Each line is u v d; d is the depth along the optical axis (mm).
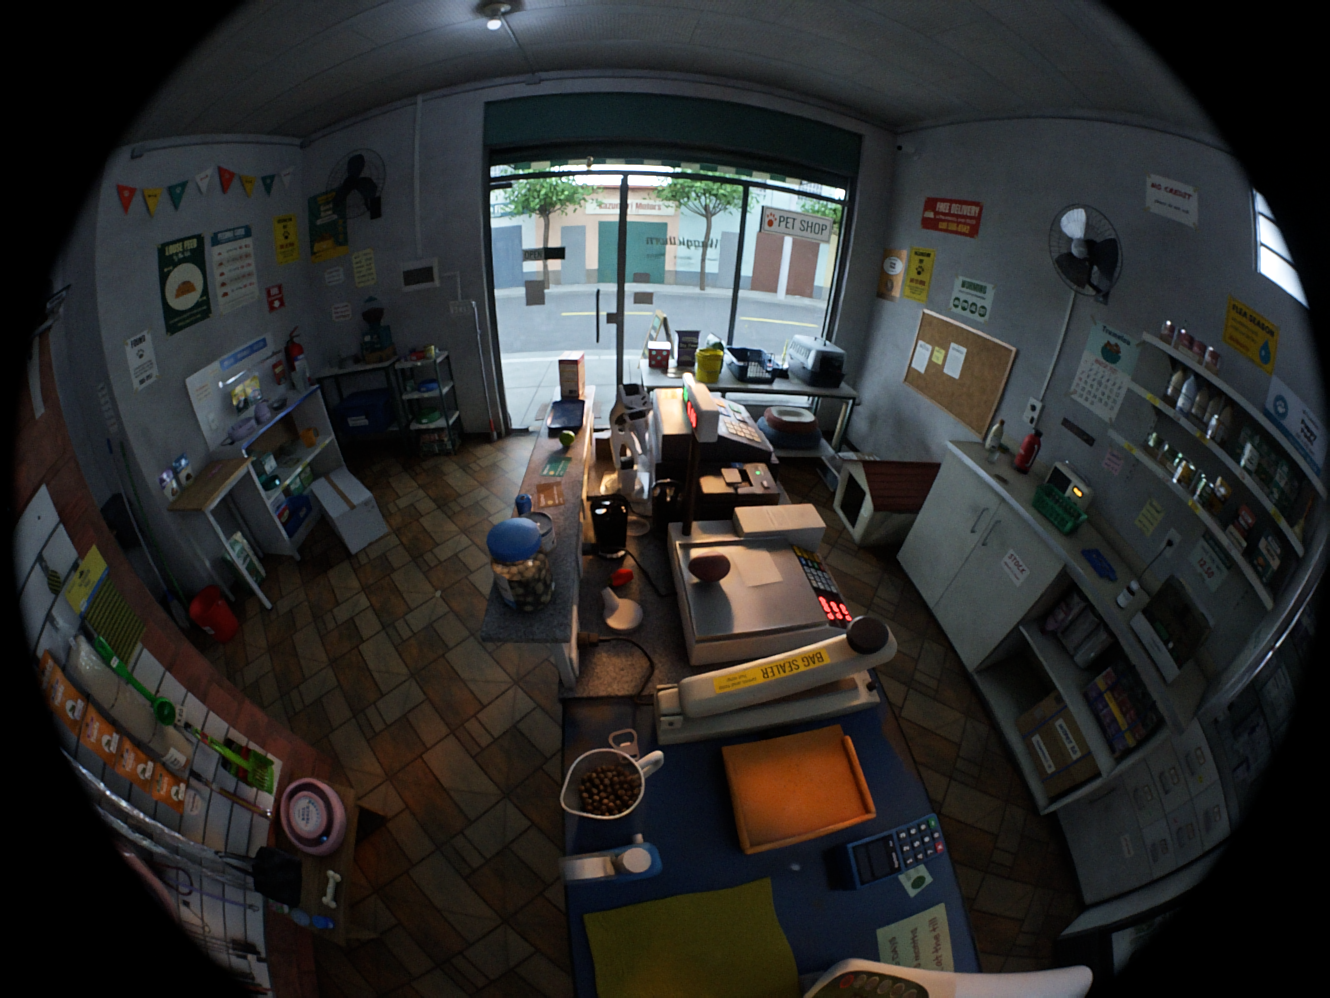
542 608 564
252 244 1310
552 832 1015
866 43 918
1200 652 456
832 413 3490
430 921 610
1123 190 559
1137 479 916
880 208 2366
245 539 1664
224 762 431
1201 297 388
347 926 388
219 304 1193
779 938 295
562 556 656
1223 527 420
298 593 1654
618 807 451
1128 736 592
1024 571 1232
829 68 1312
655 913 336
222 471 1272
